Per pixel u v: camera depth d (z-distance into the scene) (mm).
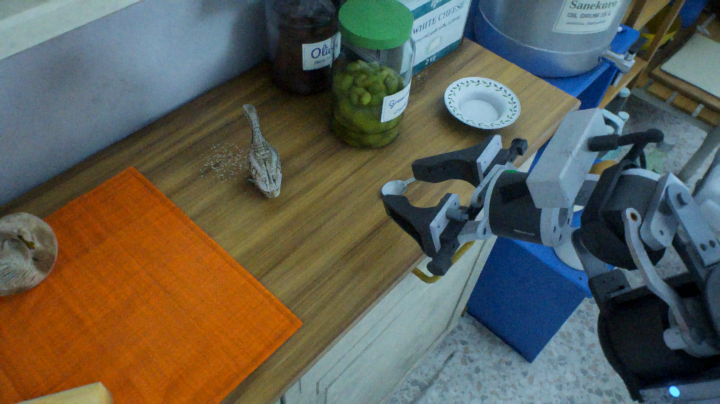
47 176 644
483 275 1354
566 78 1004
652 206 361
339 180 662
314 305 555
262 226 613
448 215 426
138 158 667
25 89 563
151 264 573
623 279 419
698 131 2036
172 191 638
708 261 341
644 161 429
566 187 351
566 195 352
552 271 1156
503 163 485
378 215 632
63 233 592
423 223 428
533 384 1394
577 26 910
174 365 508
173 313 540
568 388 1392
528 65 986
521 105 768
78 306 539
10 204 614
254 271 576
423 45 757
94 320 531
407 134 719
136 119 694
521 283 1264
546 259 1158
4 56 278
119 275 564
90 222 602
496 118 740
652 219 348
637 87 1798
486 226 429
